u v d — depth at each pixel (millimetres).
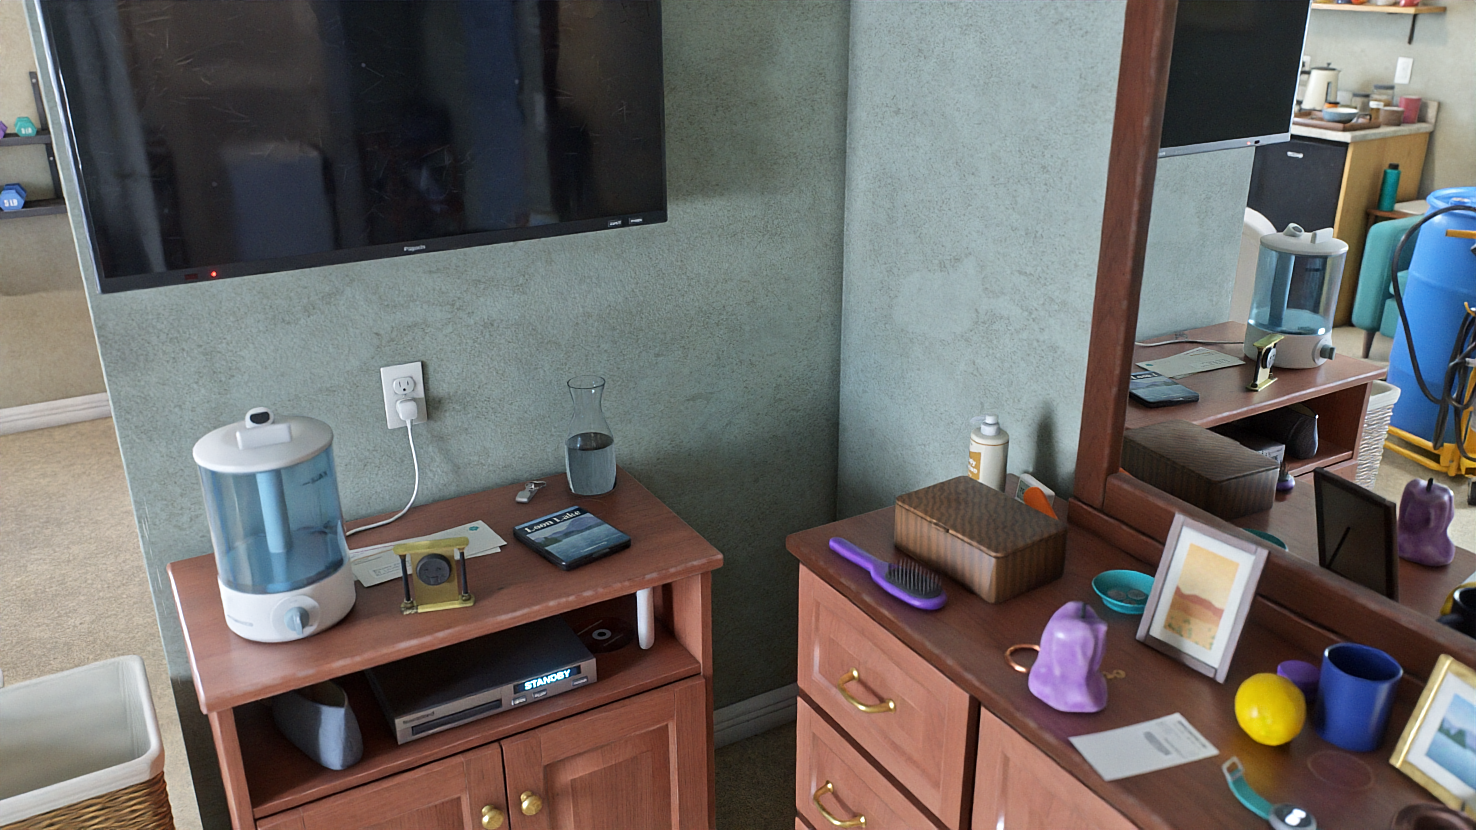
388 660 1697
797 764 1976
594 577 1876
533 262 2116
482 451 2185
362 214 1836
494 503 2123
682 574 1914
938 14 2062
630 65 1977
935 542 1731
